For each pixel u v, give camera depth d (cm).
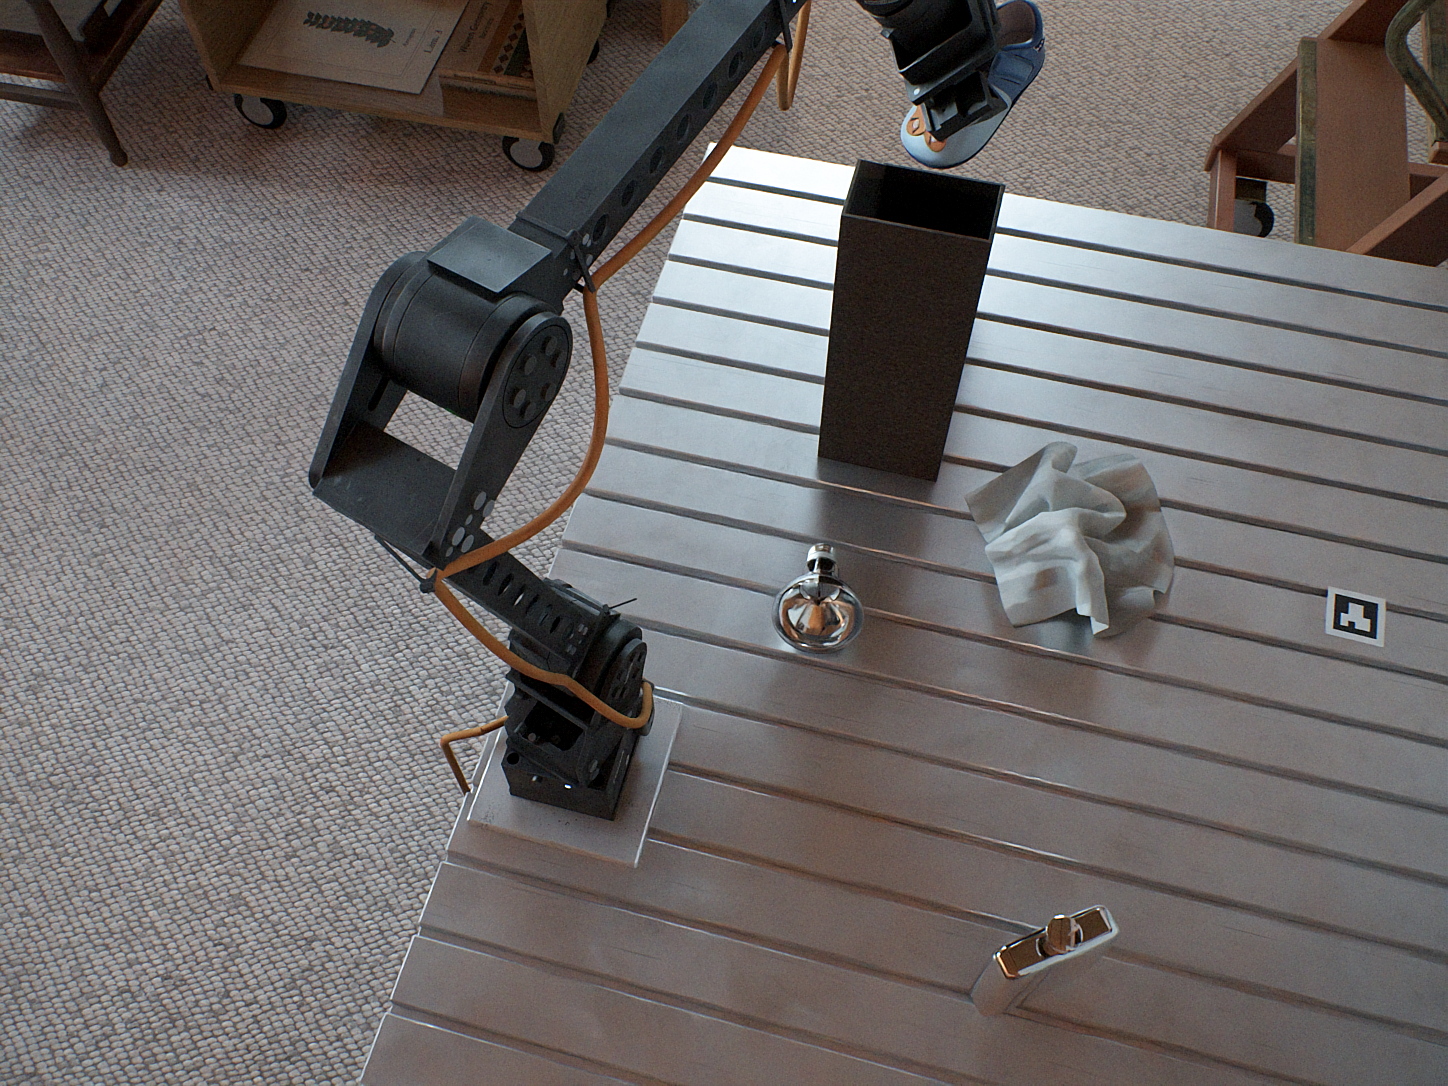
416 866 183.3
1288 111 217.1
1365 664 117.3
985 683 116.0
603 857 107.9
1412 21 146.8
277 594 206.1
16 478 218.7
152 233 246.5
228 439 221.7
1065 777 111.4
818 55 267.2
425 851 184.4
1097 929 92.4
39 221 248.8
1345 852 107.5
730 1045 101.1
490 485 65.4
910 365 113.7
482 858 109.1
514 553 208.8
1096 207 243.8
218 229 246.6
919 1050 100.5
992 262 141.1
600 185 68.1
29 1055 171.7
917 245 101.8
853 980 103.3
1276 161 225.6
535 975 104.1
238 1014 173.7
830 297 139.1
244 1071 170.0
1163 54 264.8
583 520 125.7
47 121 262.9
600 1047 101.2
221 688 198.0
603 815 108.4
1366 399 130.6
